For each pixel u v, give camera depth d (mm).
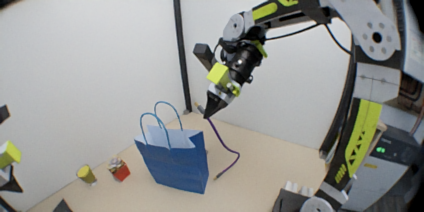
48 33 172
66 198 233
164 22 555
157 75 618
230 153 500
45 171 210
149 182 385
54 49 214
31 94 170
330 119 350
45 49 183
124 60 461
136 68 517
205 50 241
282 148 479
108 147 470
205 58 262
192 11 541
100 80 398
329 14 93
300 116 437
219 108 284
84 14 258
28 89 157
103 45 368
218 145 551
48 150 236
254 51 238
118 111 491
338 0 53
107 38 371
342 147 92
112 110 467
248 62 246
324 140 381
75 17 235
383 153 217
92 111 393
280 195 262
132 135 570
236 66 250
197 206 306
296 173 352
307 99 396
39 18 116
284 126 501
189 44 647
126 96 510
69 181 301
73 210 204
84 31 287
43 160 210
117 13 362
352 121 80
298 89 407
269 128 555
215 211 288
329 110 345
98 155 430
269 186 336
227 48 282
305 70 363
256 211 269
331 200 97
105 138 455
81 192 285
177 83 741
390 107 233
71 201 232
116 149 506
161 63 618
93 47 338
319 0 75
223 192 345
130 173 413
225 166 442
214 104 265
